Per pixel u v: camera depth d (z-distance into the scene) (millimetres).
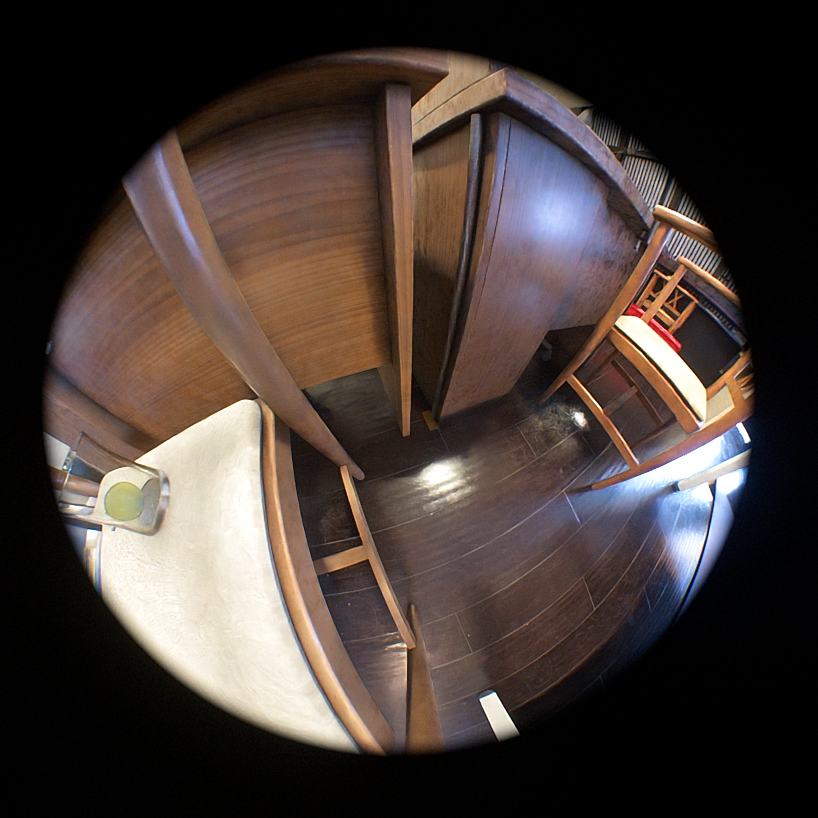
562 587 276
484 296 261
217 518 97
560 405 653
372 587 352
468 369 419
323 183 117
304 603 84
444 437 608
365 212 160
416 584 355
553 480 482
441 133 108
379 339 335
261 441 159
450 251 255
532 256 210
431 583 354
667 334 586
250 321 97
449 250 256
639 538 267
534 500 456
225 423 152
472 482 514
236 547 86
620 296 233
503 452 561
